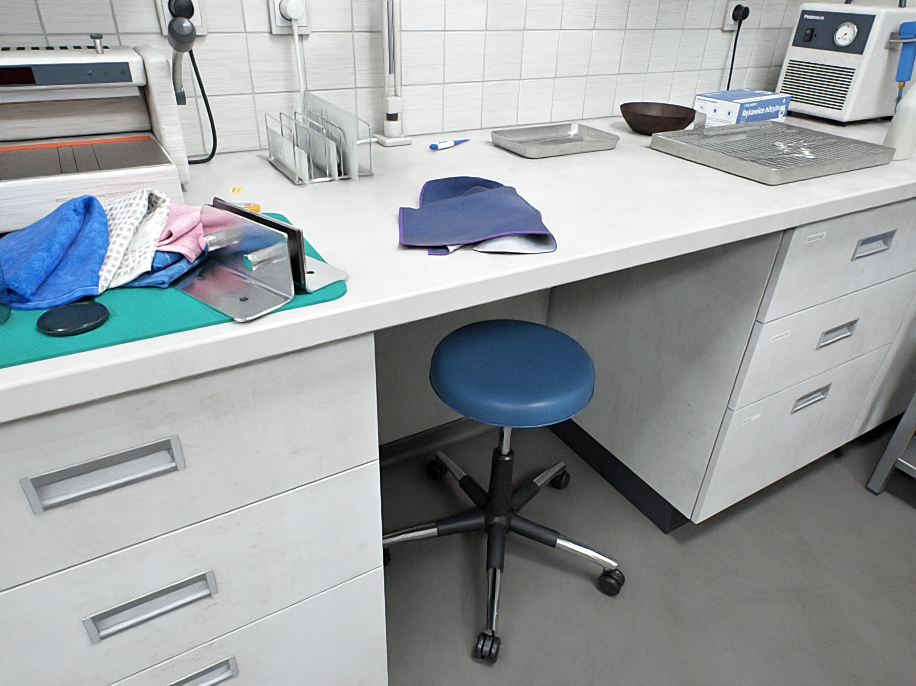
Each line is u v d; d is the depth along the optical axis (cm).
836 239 117.7
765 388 131.8
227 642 83.2
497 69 135.6
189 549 72.6
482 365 118.7
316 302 65.1
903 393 180.6
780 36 176.9
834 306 130.6
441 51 127.2
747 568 148.8
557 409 111.7
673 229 88.8
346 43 116.8
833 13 151.8
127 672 76.5
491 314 166.2
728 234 93.7
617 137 129.1
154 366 57.0
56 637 68.8
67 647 70.2
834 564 150.8
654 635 132.7
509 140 121.9
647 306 143.3
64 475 60.3
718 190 106.3
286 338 62.7
